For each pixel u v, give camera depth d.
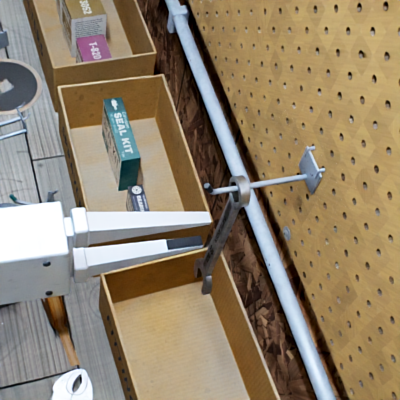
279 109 0.706
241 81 0.792
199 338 1.006
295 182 0.701
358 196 0.585
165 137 1.152
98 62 1.103
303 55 0.633
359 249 0.600
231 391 0.973
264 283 0.917
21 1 1.298
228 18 0.795
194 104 1.068
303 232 0.705
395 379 0.582
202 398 0.962
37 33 1.177
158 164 1.151
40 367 0.956
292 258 0.745
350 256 0.618
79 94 1.090
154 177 1.137
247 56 0.761
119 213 0.552
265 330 0.947
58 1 1.250
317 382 0.744
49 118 1.171
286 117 0.693
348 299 0.637
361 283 0.608
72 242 0.546
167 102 1.101
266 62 0.715
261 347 0.976
